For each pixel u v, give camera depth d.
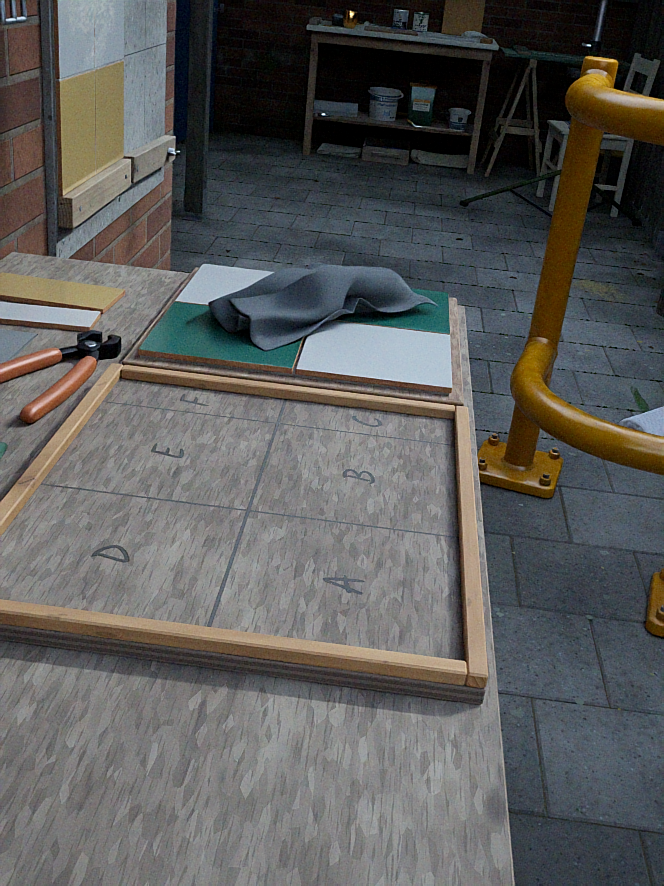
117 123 1.598
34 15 1.263
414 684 0.576
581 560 2.389
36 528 0.680
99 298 1.127
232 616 0.613
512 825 1.632
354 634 0.608
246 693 0.569
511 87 6.760
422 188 6.071
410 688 0.578
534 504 2.617
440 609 0.640
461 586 0.661
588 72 2.283
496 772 0.532
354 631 0.611
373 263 4.505
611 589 2.289
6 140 1.224
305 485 0.770
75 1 1.340
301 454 0.817
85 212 1.452
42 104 1.327
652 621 2.132
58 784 0.497
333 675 0.579
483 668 0.575
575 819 1.660
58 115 1.339
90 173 1.494
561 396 3.302
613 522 2.571
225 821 0.486
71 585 0.626
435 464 0.823
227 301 1.024
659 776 1.764
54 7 1.280
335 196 5.652
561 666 2.017
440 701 0.579
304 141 6.643
